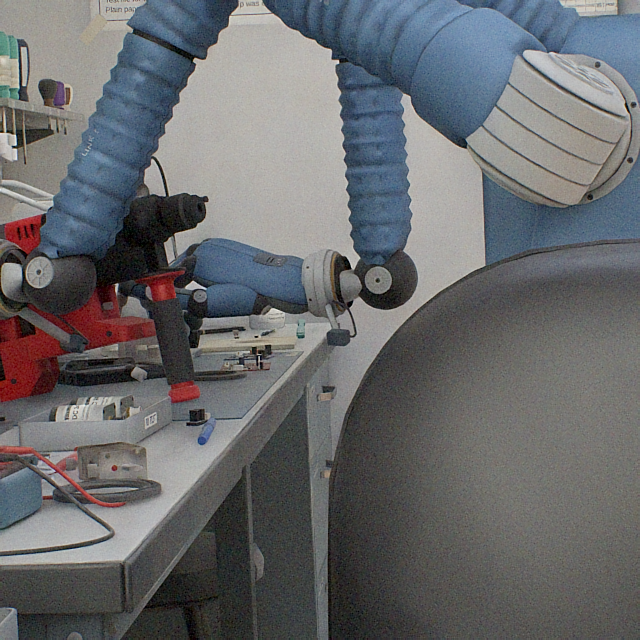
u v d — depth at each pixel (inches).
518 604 46.48
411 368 48.19
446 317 48.22
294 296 86.36
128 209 74.20
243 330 125.00
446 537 47.19
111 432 66.18
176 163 131.73
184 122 131.47
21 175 132.75
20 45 110.68
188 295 86.32
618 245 47.66
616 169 64.87
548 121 60.92
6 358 83.42
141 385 89.24
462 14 64.10
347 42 67.28
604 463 46.11
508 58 62.36
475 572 46.87
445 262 130.62
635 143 64.64
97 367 93.24
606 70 64.90
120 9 131.12
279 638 111.91
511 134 61.49
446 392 47.63
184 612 90.46
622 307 46.59
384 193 85.06
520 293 47.55
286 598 111.69
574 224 65.97
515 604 46.50
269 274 86.51
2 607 45.76
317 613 112.26
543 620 46.26
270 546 111.54
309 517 111.21
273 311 125.40
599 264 47.25
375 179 84.99
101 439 66.26
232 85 130.99
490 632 46.66
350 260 131.18
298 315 131.78
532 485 46.58
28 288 73.60
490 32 63.31
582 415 46.39
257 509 111.45
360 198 85.39
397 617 47.59
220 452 64.75
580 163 61.70
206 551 91.02
